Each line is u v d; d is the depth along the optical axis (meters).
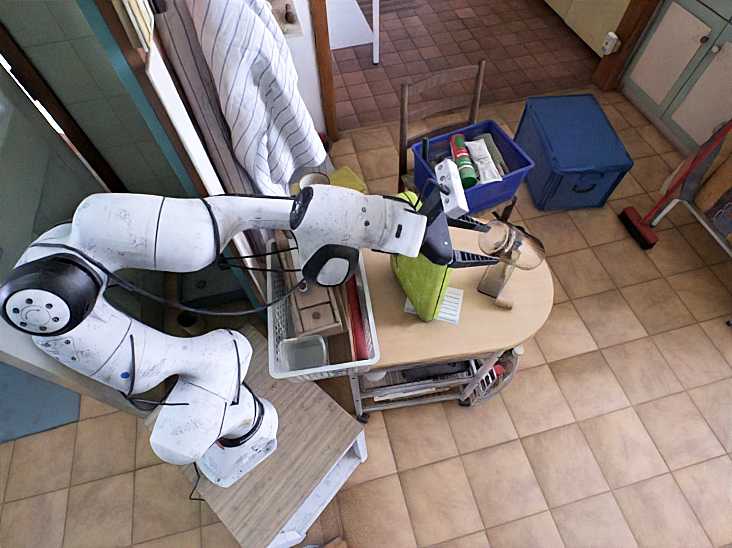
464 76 1.568
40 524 1.513
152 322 1.810
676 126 2.399
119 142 1.506
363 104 2.804
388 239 0.618
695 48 2.182
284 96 0.733
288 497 0.953
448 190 0.568
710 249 2.074
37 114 1.311
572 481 1.534
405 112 1.558
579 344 1.825
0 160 1.093
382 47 3.183
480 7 3.474
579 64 2.980
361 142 2.595
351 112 2.762
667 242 2.106
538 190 2.230
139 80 0.549
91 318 0.607
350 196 0.593
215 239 0.589
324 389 1.755
